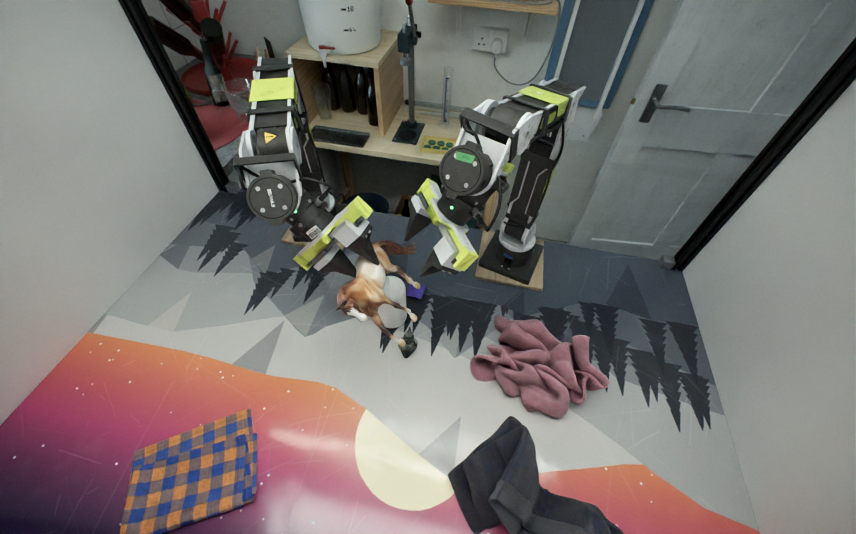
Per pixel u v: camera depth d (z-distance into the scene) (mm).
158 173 942
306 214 549
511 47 1556
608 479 679
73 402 736
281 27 1691
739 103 1399
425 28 1570
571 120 679
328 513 632
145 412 729
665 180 1690
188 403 742
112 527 610
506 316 900
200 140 1020
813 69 1287
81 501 631
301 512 631
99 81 766
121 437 698
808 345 608
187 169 1029
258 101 595
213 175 1116
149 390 757
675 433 736
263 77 645
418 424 731
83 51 728
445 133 1651
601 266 1015
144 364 792
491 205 1648
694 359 842
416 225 622
